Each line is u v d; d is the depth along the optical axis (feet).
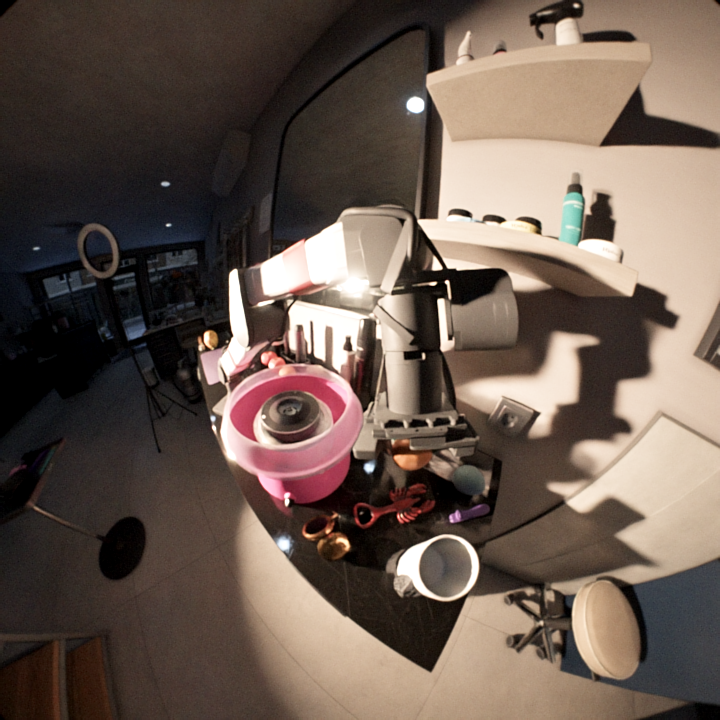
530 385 0.884
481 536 0.612
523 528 1.019
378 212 0.301
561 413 0.747
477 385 1.158
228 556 1.383
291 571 1.505
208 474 2.604
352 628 0.833
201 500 2.046
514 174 0.458
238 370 1.261
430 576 0.456
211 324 4.527
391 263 0.356
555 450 0.799
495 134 0.351
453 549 0.483
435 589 0.376
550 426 0.817
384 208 0.290
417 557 0.410
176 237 6.865
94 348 3.409
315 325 2.141
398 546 0.630
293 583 1.335
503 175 0.501
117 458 1.621
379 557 0.576
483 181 0.596
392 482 1.009
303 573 0.460
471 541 0.600
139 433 2.557
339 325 1.871
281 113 1.027
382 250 0.362
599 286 0.273
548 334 0.724
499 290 0.332
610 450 0.463
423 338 0.450
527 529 0.984
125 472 1.525
